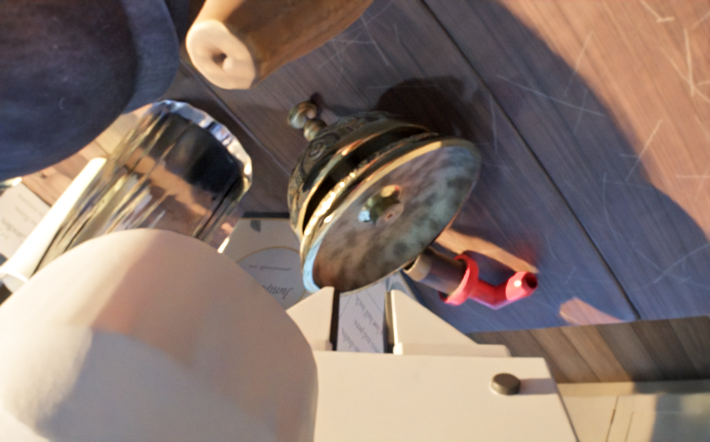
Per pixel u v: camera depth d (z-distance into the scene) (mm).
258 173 415
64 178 549
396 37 288
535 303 395
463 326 451
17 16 238
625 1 226
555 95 274
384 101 321
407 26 280
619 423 1748
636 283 340
